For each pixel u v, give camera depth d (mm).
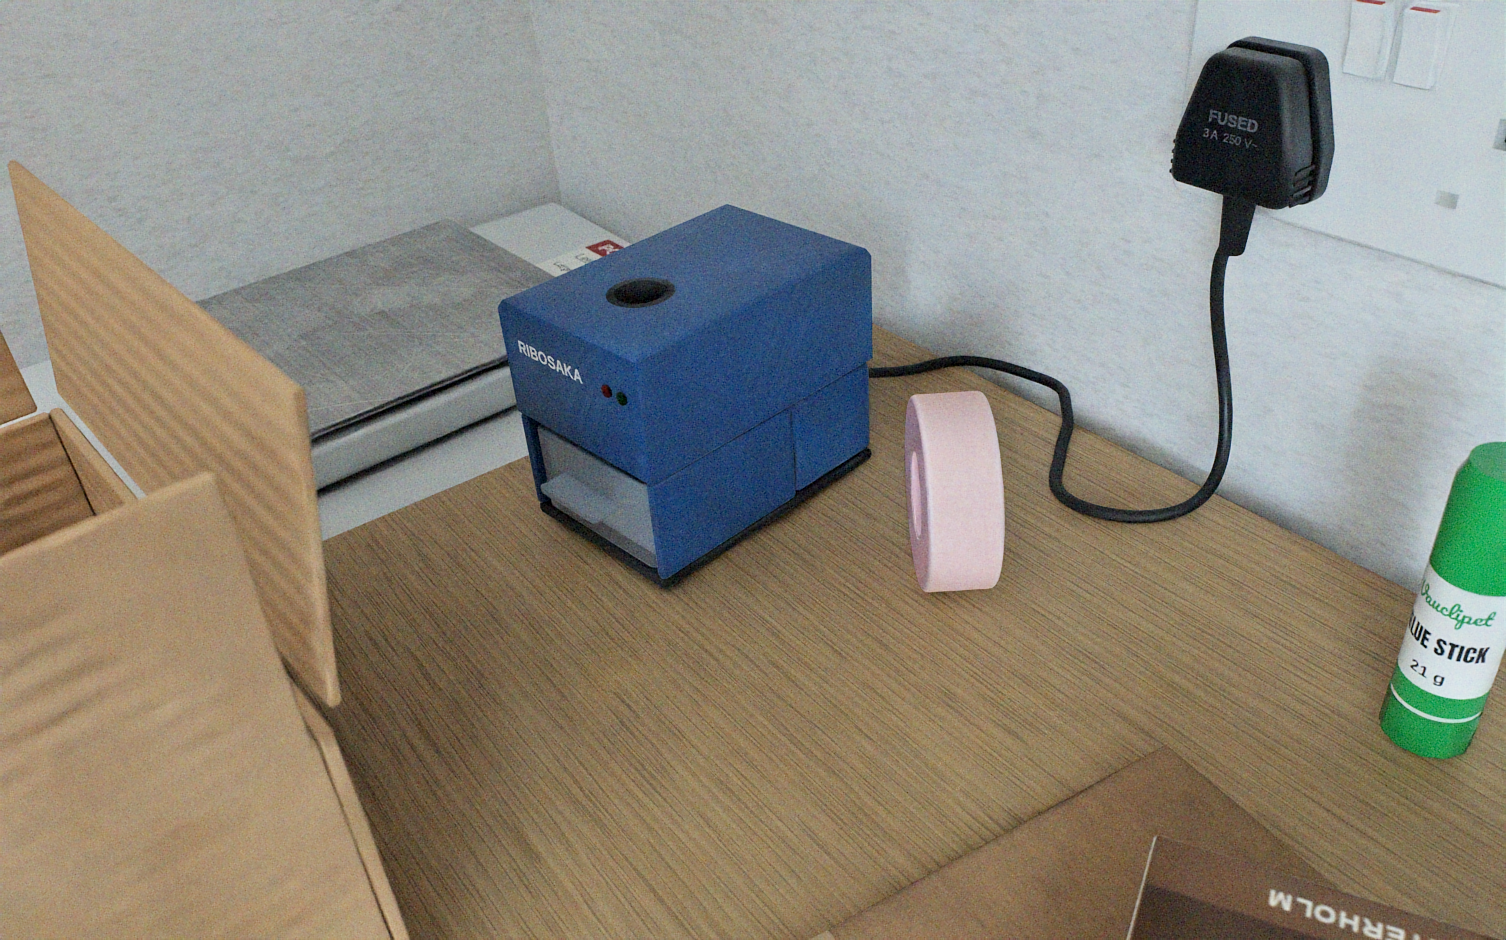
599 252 784
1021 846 337
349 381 595
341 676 421
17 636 197
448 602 451
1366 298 412
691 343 402
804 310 436
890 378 564
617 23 740
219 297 690
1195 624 412
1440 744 353
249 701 234
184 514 207
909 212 587
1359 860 330
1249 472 481
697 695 401
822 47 592
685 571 444
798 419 458
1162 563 440
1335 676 388
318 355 621
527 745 388
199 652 222
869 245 622
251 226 775
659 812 361
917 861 340
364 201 812
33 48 665
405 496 566
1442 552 327
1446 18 347
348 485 577
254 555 268
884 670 404
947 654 409
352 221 813
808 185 645
